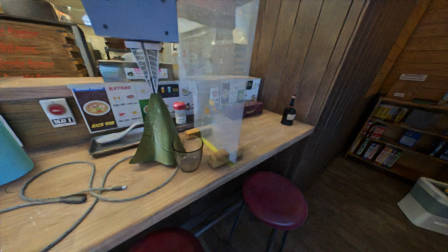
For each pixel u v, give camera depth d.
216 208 1.135
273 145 0.515
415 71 1.479
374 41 0.711
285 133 0.611
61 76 1.054
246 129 0.629
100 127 0.483
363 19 0.502
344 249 0.958
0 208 0.261
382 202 1.315
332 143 1.258
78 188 0.309
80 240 0.222
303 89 0.706
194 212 0.966
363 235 1.045
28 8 0.981
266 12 0.771
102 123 0.481
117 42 1.456
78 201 0.273
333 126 0.971
